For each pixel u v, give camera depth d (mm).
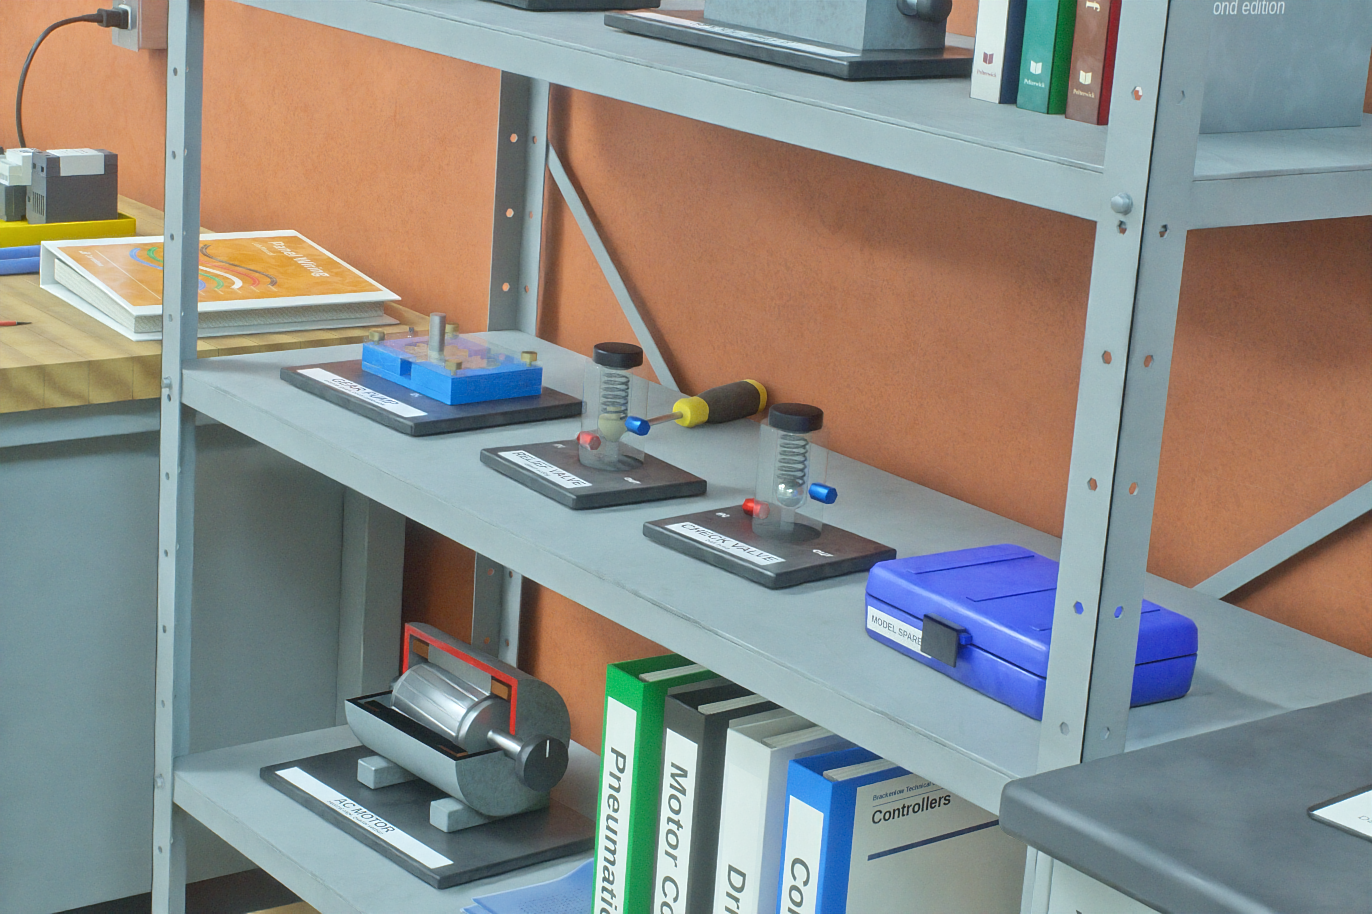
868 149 1699
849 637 1882
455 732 2469
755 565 1979
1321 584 1978
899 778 1940
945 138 1642
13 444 2594
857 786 1914
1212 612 1995
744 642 1857
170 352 2499
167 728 2590
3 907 2773
